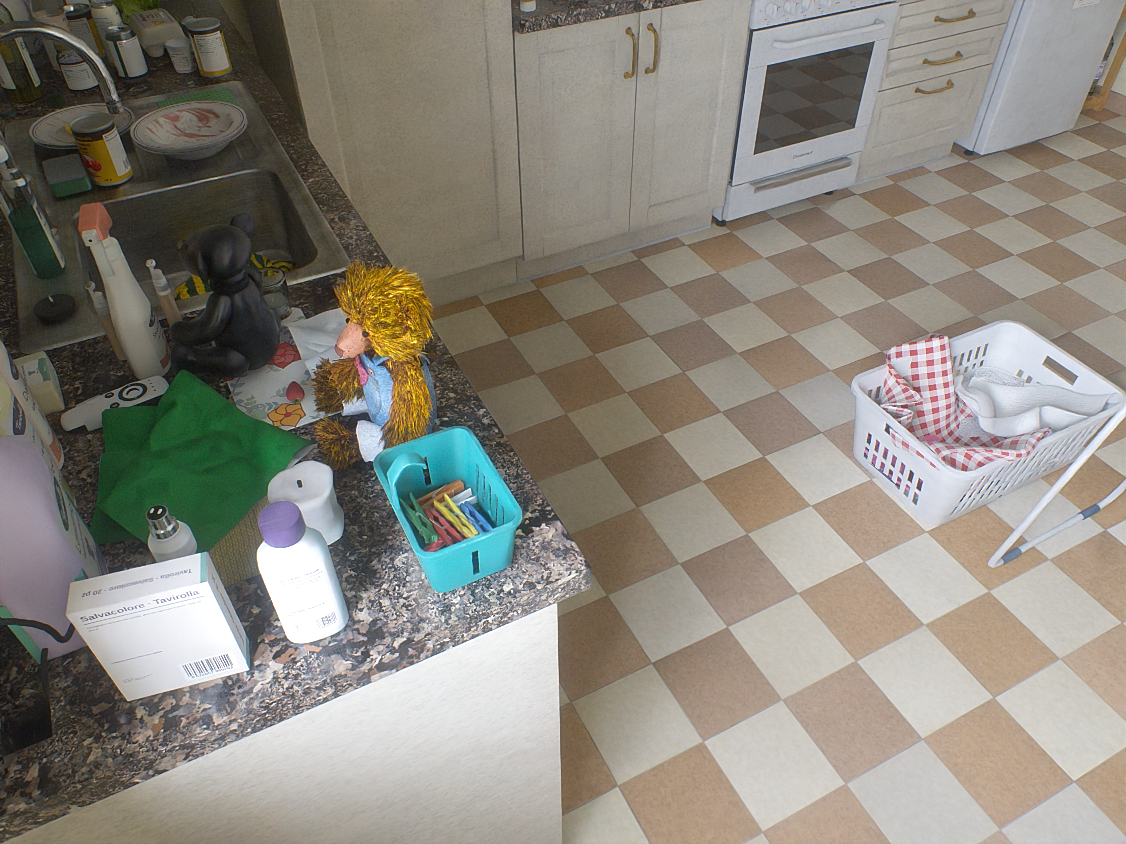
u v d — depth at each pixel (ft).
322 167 5.439
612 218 9.428
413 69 7.395
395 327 3.127
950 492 6.636
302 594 2.729
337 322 4.222
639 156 9.077
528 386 8.357
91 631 2.496
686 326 9.040
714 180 9.775
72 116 5.905
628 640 6.272
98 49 6.798
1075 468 5.622
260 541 3.217
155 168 5.478
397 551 3.191
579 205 9.115
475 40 7.496
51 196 5.222
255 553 3.176
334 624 2.895
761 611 6.451
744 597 6.538
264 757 2.922
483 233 8.772
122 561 3.169
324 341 4.074
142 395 3.744
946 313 9.165
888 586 6.606
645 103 8.701
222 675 2.811
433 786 3.624
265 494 3.373
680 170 9.459
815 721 5.800
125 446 3.599
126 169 5.320
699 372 8.488
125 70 6.348
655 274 9.768
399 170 7.915
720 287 9.558
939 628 6.322
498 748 3.685
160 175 5.408
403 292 3.140
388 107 7.500
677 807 5.390
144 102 6.182
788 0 8.626
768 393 8.251
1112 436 7.776
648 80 8.550
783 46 8.786
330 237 4.796
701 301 9.367
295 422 3.703
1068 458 7.371
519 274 9.586
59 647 2.836
